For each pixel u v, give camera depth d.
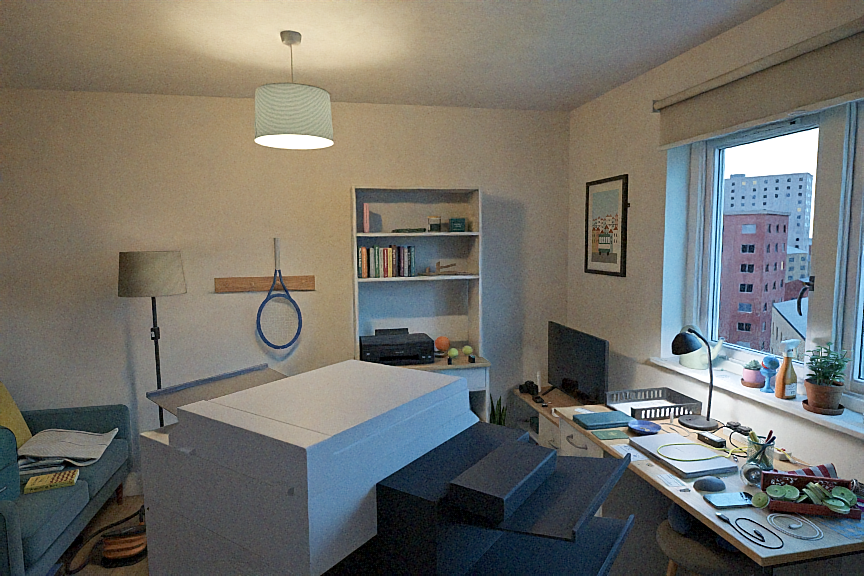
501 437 1.386
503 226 3.541
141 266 2.755
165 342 3.163
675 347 2.188
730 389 2.171
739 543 1.380
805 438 1.888
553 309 3.676
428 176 3.402
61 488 2.372
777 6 1.944
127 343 3.119
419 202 3.372
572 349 3.195
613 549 1.129
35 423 2.919
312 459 0.980
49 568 2.177
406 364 3.089
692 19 2.067
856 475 1.710
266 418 1.131
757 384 2.124
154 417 3.190
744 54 2.100
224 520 1.137
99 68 2.564
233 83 2.834
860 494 1.591
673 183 2.607
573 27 2.132
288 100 2.047
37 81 2.757
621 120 2.963
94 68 2.563
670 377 2.615
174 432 1.227
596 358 2.917
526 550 1.213
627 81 2.883
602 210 3.166
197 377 3.220
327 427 1.072
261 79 2.769
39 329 3.014
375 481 1.137
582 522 0.952
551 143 3.556
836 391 1.791
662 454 1.883
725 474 1.765
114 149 3.007
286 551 1.023
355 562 1.094
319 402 1.238
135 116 3.013
